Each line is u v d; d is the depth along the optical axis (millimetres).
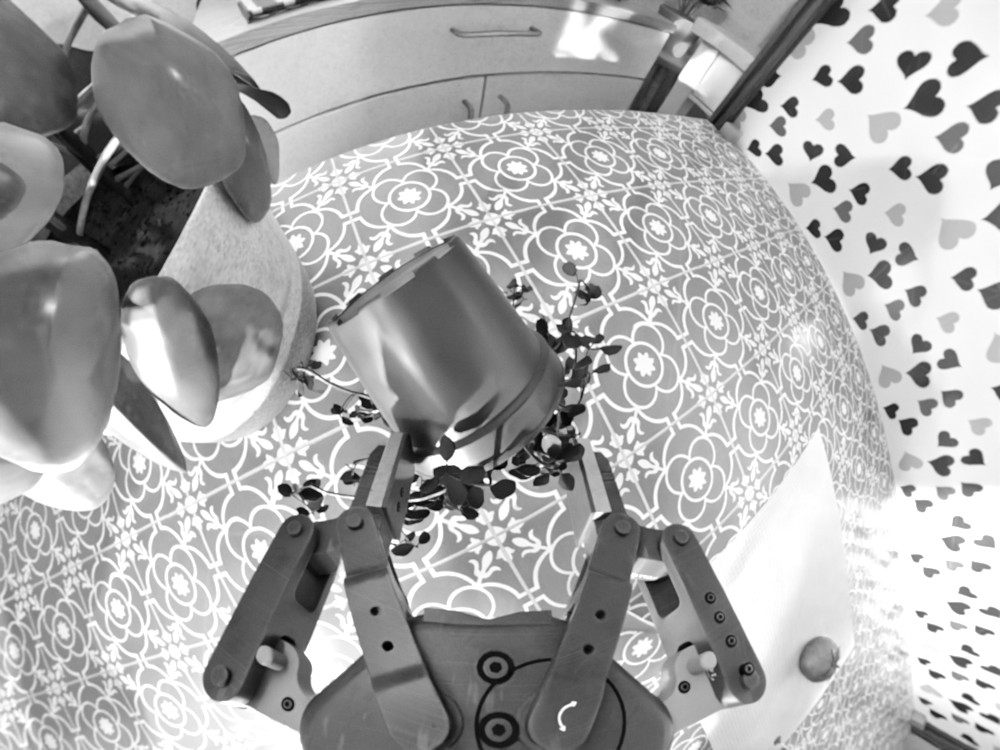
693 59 403
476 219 239
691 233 281
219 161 61
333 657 150
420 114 428
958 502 187
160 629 118
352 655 154
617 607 61
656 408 228
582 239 251
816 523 238
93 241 56
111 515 129
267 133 101
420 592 175
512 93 459
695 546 78
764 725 172
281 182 220
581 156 279
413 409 114
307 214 217
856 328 324
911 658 229
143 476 146
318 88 284
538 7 284
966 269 142
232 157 66
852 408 291
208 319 67
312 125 337
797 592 216
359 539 77
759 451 239
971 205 116
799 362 277
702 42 359
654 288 253
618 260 252
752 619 202
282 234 145
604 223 260
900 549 271
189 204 77
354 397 195
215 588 143
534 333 154
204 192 67
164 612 123
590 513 93
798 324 291
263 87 233
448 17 263
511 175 256
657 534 88
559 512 201
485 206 243
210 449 167
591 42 374
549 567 191
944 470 208
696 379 241
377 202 229
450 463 121
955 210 132
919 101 115
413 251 224
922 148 136
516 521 195
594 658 50
